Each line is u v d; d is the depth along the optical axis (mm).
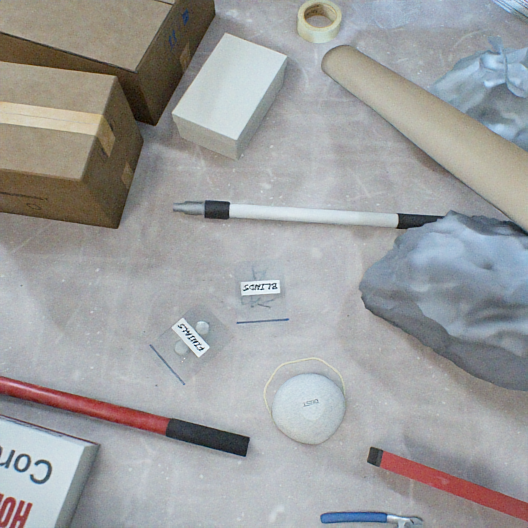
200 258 884
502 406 783
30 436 703
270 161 961
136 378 804
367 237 897
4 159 736
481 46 1068
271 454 759
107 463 756
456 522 722
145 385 800
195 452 761
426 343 792
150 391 796
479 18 1099
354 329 832
